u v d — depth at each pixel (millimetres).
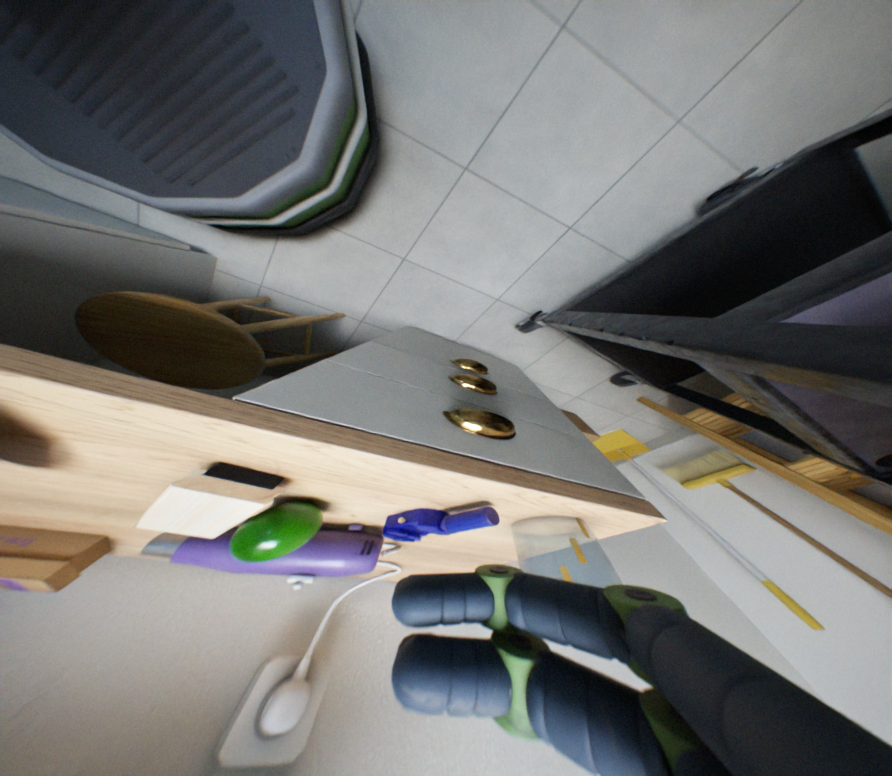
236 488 170
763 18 449
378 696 325
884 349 146
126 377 156
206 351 476
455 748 310
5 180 533
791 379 195
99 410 146
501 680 53
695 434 1151
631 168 585
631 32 460
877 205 491
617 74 492
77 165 419
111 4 316
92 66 350
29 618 281
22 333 499
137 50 340
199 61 345
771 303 229
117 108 375
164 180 432
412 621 61
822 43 467
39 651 266
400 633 391
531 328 760
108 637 289
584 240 685
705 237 535
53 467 189
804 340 180
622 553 761
